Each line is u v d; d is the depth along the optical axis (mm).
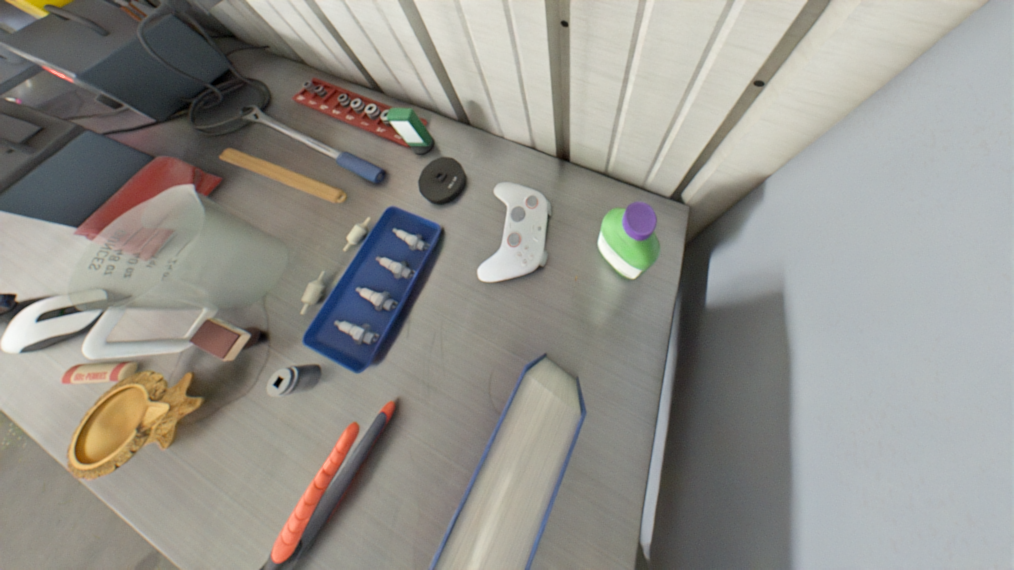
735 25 308
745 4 289
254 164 643
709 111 411
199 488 418
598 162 639
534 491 233
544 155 689
